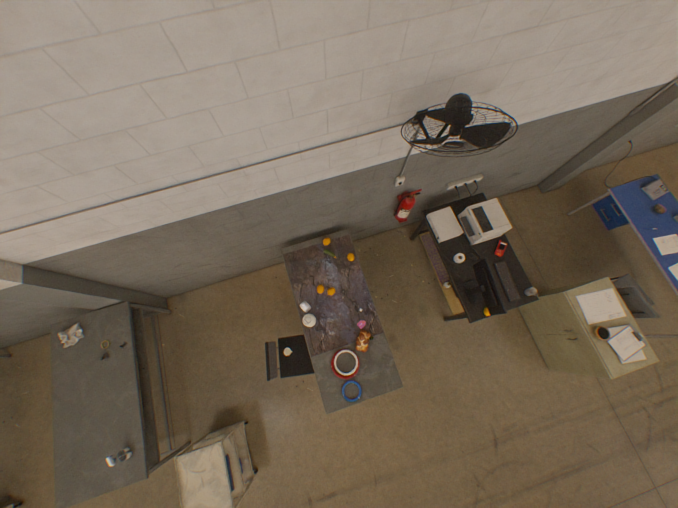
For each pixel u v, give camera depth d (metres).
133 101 1.243
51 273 2.328
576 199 4.341
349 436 3.430
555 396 3.557
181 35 1.068
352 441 3.415
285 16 1.118
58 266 2.302
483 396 3.556
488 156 2.898
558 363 3.415
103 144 1.394
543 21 1.530
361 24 1.240
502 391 3.573
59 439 2.680
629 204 3.504
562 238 4.160
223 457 2.682
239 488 2.894
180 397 3.553
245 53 1.201
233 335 3.767
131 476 2.596
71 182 1.550
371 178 2.562
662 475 3.316
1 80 1.024
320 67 1.372
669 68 2.394
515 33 1.547
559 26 1.597
